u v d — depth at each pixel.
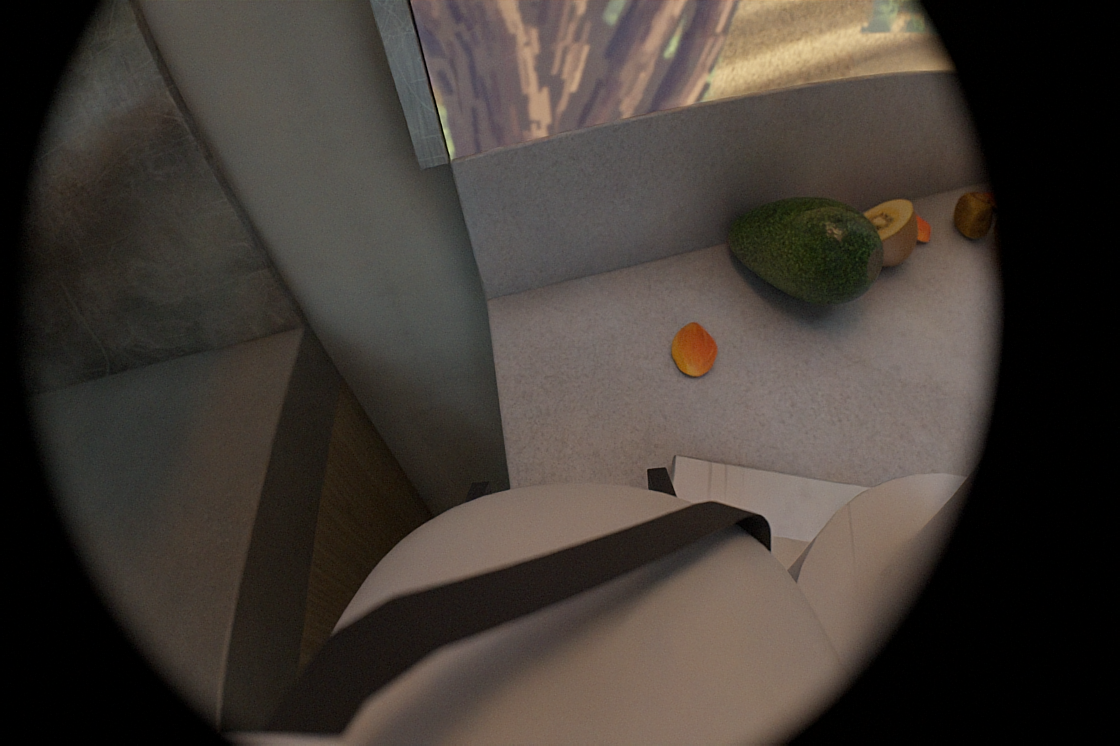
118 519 0.274
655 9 0.250
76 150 0.261
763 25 0.261
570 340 0.322
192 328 0.373
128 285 0.335
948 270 0.296
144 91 0.250
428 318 0.419
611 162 0.306
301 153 0.306
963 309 0.269
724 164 0.318
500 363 0.319
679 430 0.257
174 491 0.286
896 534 0.121
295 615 0.278
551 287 0.367
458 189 0.304
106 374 0.392
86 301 0.337
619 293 0.347
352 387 0.465
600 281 0.361
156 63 0.243
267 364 0.363
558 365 0.308
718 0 0.250
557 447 0.264
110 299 0.340
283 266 0.361
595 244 0.348
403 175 0.327
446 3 0.236
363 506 0.431
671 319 0.319
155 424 0.336
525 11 0.244
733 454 0.240
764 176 0.328
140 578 0.240
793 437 0.239
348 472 0.416
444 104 0.271
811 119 0.302
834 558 0.123
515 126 0.285
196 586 0.235
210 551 0.250
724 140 0.306
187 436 0.321
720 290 0.330
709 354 0.284
